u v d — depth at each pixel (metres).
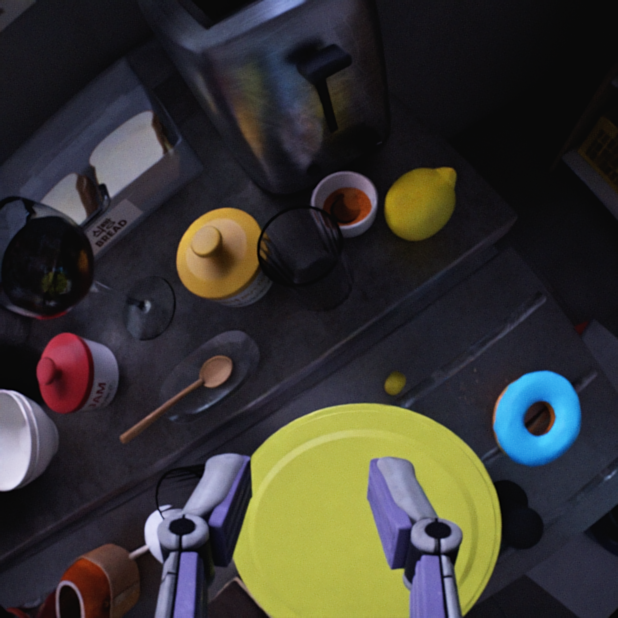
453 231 0.347
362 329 0.346
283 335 0.360
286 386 0.367
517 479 0.325
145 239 0.425
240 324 0.372
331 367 0.398
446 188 0.301
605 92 0.807
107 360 0.374
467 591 0.235
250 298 0.354
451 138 1.230
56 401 0.332
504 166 1.271
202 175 0.429
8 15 0.319
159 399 0.360
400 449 0.277
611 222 1.112
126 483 0.360
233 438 0.400
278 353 0.357
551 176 1.220
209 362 0.362
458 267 0.364
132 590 0.358
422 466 0.270
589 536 0.381
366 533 0.265
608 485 0.298
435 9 0.665
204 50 0.210
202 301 0.387
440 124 1.118
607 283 1.087
